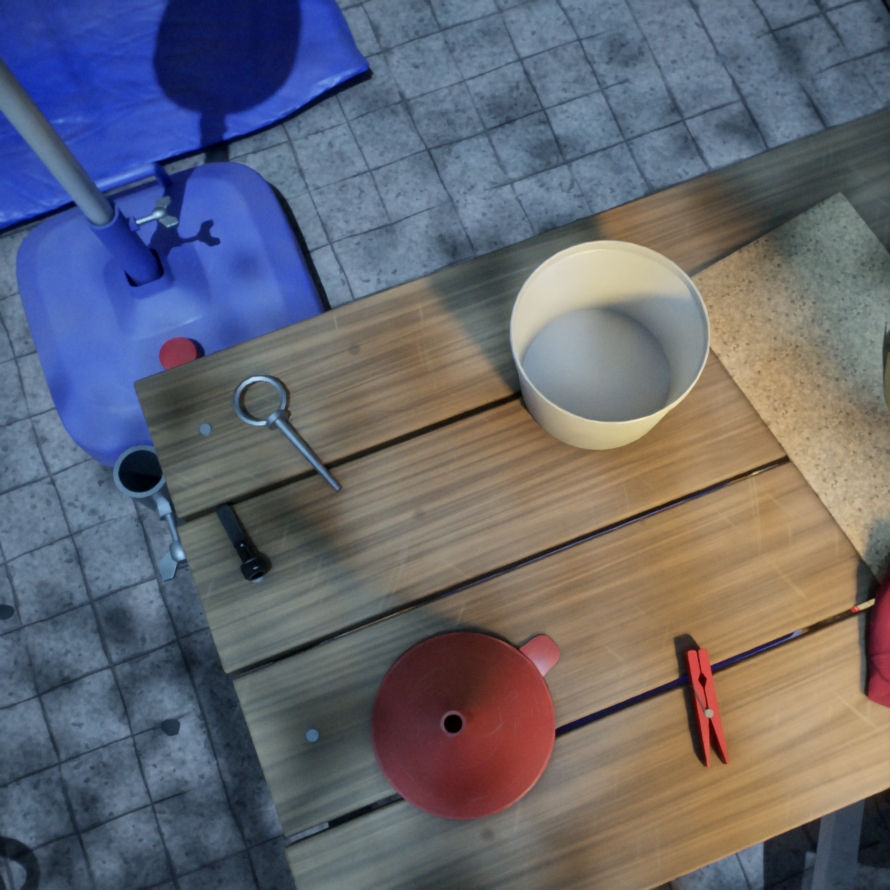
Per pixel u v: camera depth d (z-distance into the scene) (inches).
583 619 20.43
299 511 21.01
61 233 46.40
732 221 22.61
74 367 44.77
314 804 19.58
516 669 19.40
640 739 19.83
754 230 22.55
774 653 20.22
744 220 22.61
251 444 21.40
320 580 20.65
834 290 22.04
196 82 53.00
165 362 43.50
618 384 21.53
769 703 19.98
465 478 21.16
